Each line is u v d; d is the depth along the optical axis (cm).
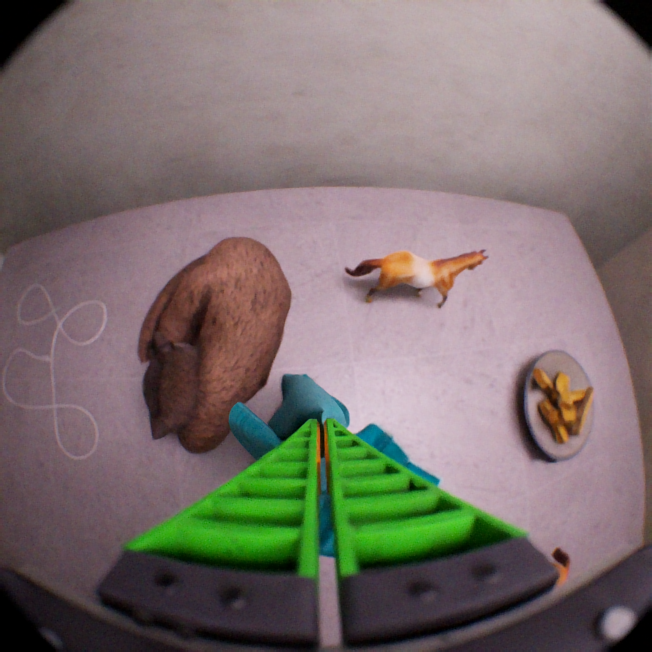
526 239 66.0
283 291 43.0
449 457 44.7
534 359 53.1
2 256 60.8
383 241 59.4
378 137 56.9
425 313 54.2
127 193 60.0
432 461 44.3
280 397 46.1
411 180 70.3
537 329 55.9
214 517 5.9
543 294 59.8
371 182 70.7
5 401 36.9
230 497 6.1
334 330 51.1
